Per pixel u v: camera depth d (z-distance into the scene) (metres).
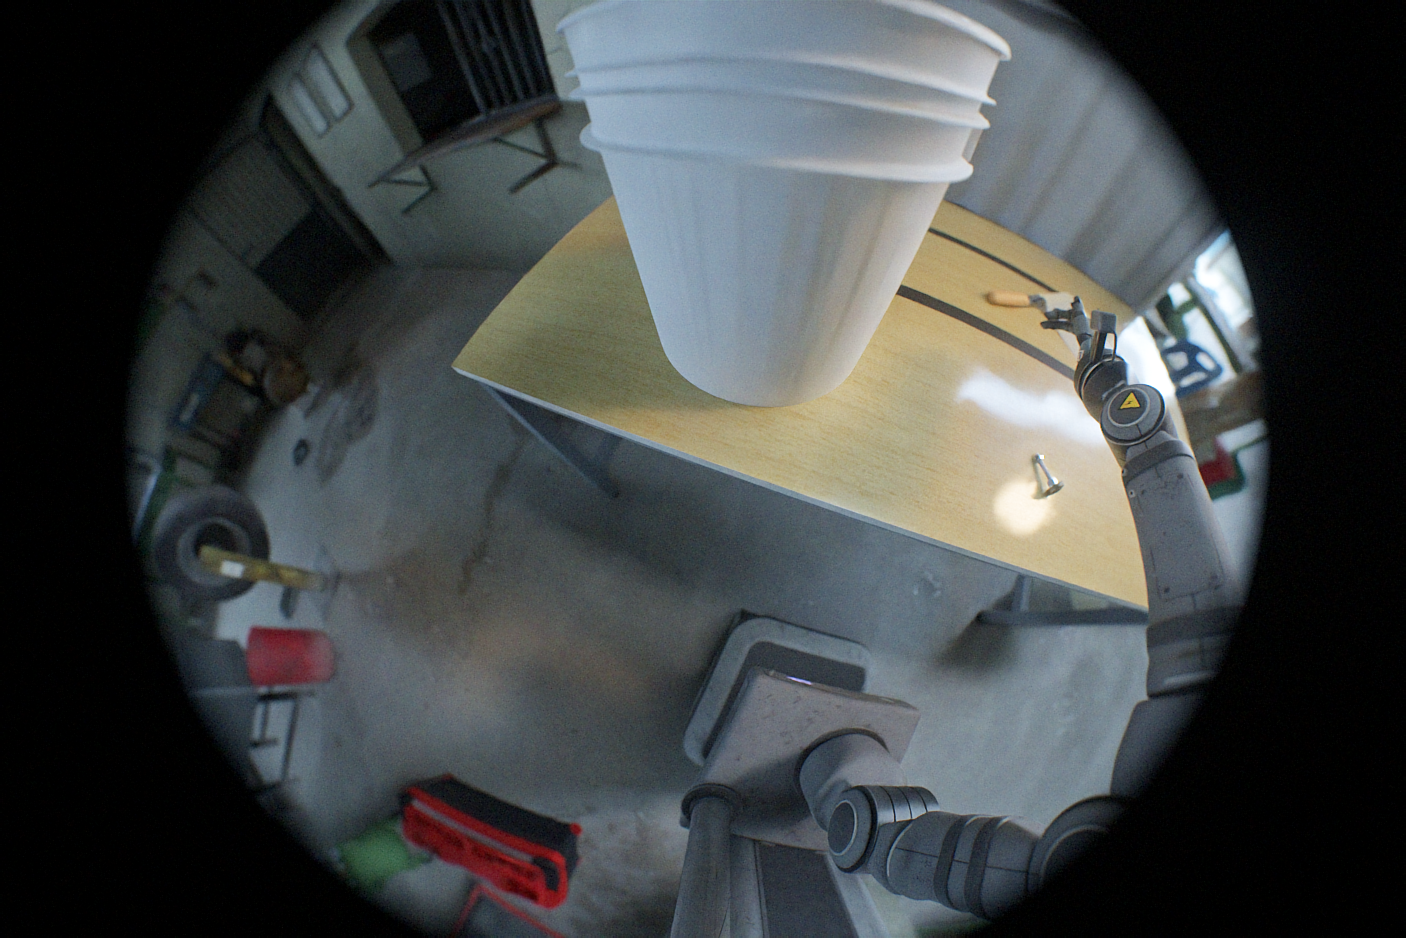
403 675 0.881
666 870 0.554
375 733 0.738
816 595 0.976
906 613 0.910
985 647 0.800
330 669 0.826
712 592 1.011
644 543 1.094
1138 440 0.119
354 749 0.677
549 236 1.461
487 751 0.768
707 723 0.650
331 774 0.575
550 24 0.480
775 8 0.058
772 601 0.983
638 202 0.190
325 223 1.737
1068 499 0.281
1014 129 0.341
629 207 0.204
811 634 0.762
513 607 1.017
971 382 0.365
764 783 0.319
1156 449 0.101
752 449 0.352
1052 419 0.330
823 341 0.264
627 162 0.161
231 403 1.419
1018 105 0.292
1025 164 0.395
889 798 0.182
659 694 0.878
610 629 0.978
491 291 1.776
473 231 1.564
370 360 1.702
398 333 1.768
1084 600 0.628
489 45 0.612
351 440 1.417
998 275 0.462
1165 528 0.079
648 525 1.119
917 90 0.079
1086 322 0.202
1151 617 0.069
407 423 1.408
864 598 0.952
